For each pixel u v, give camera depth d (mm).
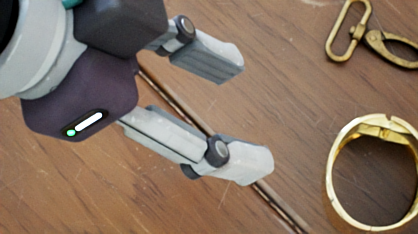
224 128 503
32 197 505
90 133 277
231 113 505
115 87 262
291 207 488
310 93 503
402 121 455
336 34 505
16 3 280
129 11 248
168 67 516
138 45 265
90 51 260
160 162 502
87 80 254
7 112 519
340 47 508
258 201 491
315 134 497
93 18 250
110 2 246
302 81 506
